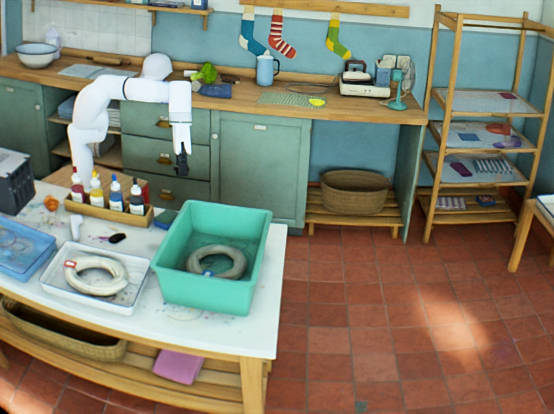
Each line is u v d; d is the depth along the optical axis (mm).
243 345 1026
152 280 1239
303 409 1464
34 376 1162
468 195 3610
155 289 1198
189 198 2854
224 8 3400
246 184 2862
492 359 1791
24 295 983
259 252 1276
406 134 3282
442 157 2902
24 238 1241
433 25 3402
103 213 1512
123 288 1147
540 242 2917
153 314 1080
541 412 1314
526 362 1726
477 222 2997
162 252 1197
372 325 2112
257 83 3268
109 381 1169
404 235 2952
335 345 1938
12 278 1014
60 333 1341
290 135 2839
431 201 2932
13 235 1232
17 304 1380
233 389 1312
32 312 1396
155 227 1546
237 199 2871
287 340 1946
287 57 3382
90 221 1481
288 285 2419
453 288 2451
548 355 1749
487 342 1934
